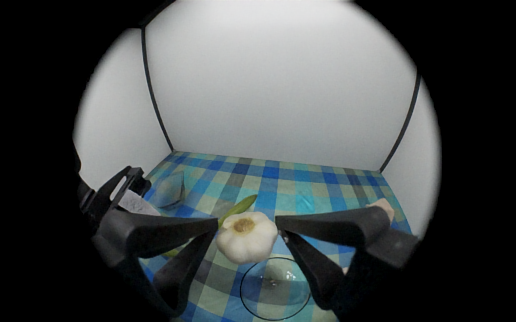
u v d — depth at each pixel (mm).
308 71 286
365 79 222
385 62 133
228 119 478
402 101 178
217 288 152
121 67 167
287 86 341
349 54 191
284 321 74
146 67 306
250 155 584
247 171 513
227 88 387
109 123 220
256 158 588
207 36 241
